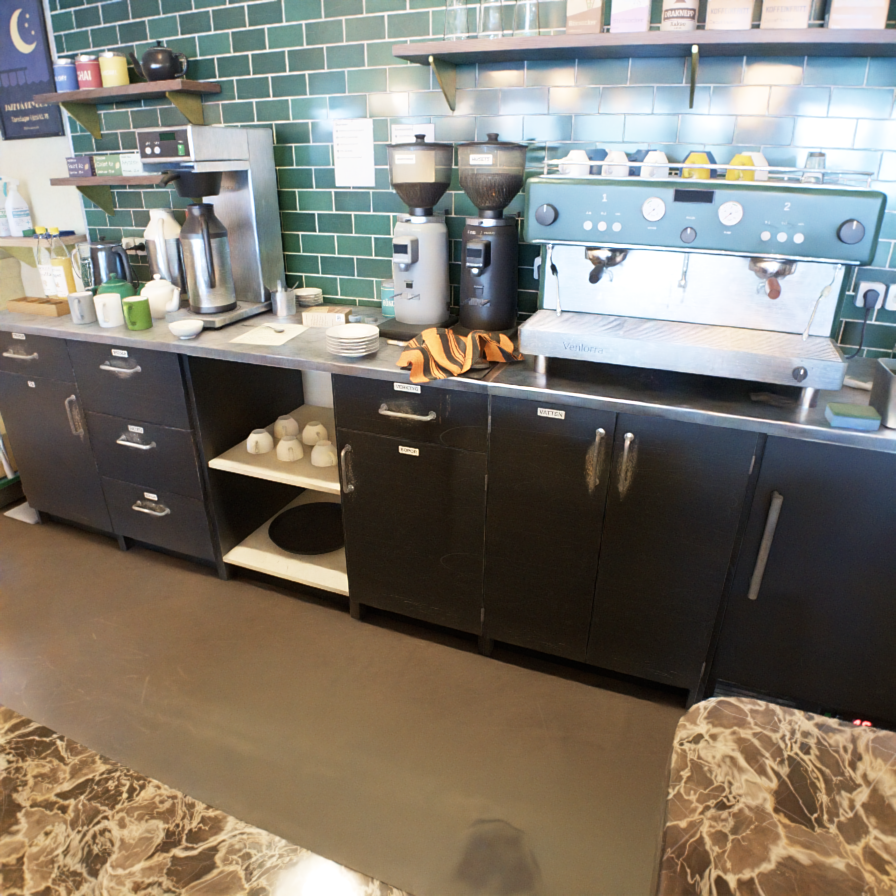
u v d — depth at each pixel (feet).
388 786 5.018
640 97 5.641
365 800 4.901
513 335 6.144
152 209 8.190
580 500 5.206
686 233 4.290
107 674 6.078
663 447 4.764
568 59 5.735
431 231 5.997
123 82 7.183
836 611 4.905
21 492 9.213
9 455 9.942
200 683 6.003
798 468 4.594
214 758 5.233
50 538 8.273
